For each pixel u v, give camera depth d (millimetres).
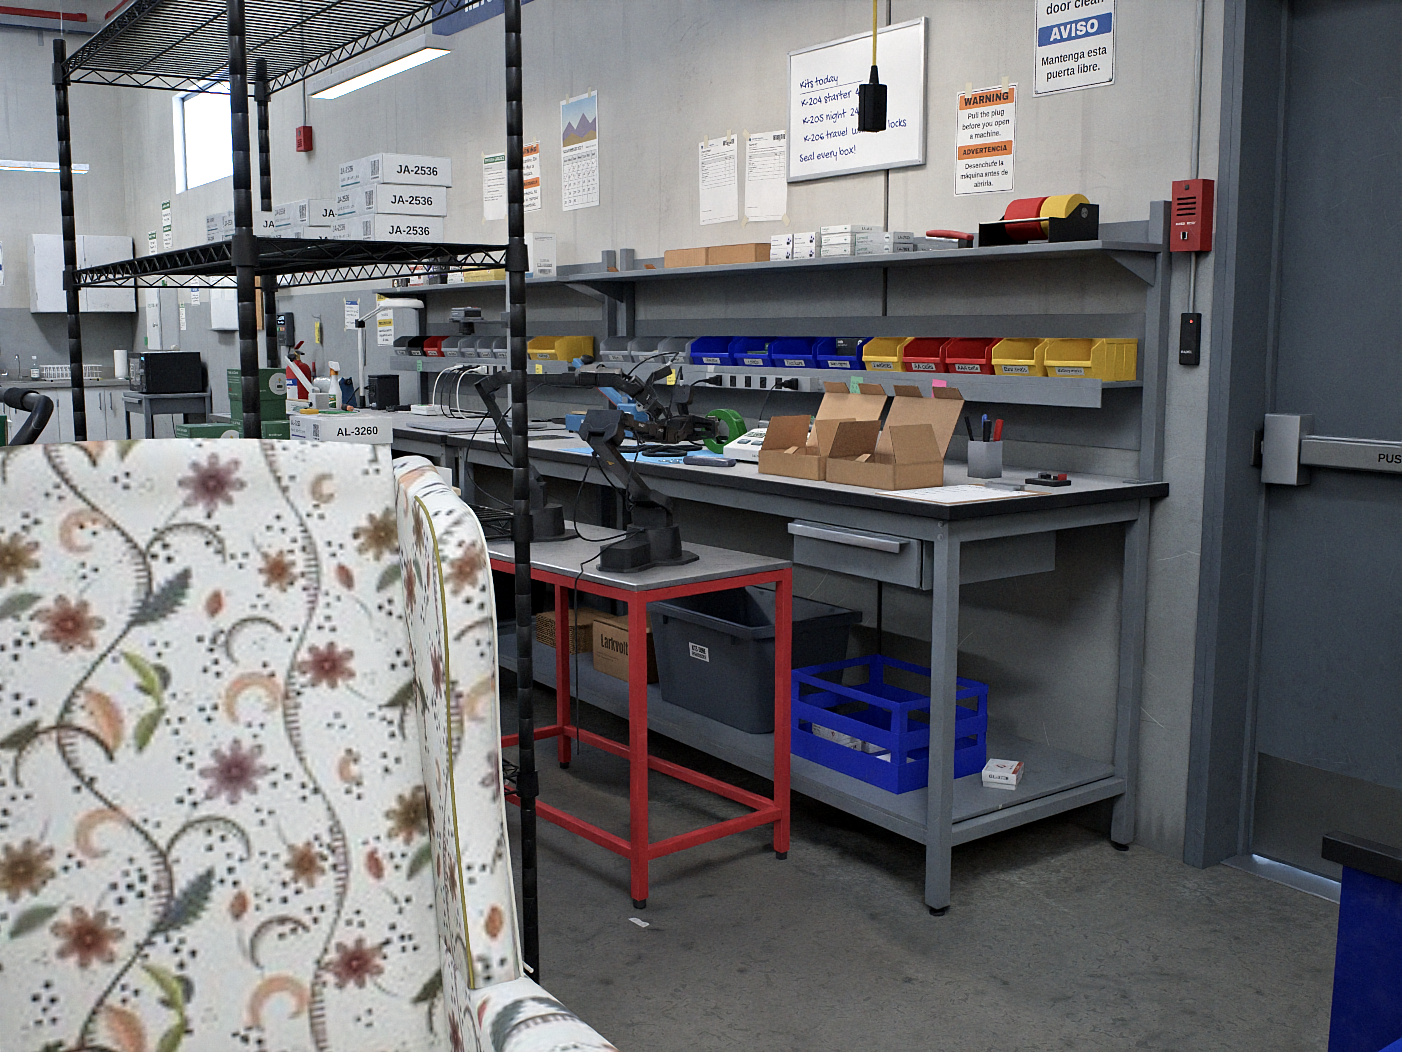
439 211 2114
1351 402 3016
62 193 2786
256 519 1540
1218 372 3099
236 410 2888
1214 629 3165
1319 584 3116
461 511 1459
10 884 1344
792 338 4182
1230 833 3297
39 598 1431
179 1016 1386
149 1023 1375
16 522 1447
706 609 4131
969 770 3338
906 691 3579
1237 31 2981
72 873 1367
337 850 1467
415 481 1556
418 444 5037
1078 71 3354
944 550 2880
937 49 3733
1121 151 3275
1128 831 3362
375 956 1469
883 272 3988
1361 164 2947
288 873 1442
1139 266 3146
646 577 3023
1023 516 3003
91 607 1447
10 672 1400
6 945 1333
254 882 1427
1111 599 3415
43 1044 1336
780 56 4277
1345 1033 1611
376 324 7087
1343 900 1601
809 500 3232
